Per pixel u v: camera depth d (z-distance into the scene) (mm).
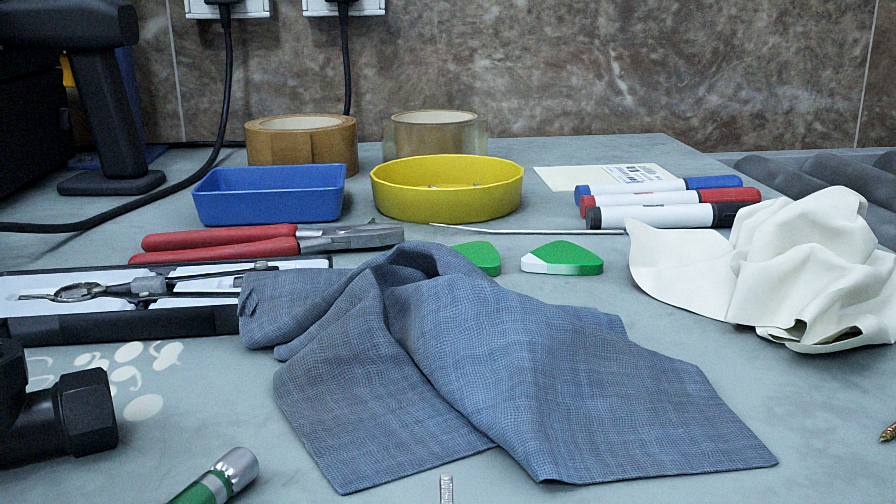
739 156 807
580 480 273
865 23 912
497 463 287
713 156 809
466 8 871
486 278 372
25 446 281
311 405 327
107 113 661
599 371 319
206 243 522
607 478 274
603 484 274
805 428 306
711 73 916
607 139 875
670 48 903
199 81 873
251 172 643
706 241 470
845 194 392
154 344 387
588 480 273
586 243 528
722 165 742
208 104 882
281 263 453
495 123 915
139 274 440
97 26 629
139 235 562
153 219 601
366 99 894
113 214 604
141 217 607
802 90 932
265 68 874
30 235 567
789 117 941
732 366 356
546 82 904
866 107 945
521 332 315
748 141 947
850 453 289
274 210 574
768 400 327
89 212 623
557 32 887
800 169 810
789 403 324
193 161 801
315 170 647
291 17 859
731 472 280
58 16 622
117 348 385
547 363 310
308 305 370
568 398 305
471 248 499
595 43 894
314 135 685
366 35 871
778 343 378
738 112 934
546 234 548
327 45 871
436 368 320
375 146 860
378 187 590
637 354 334
